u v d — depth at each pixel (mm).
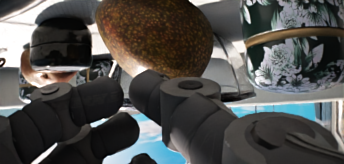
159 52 157
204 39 168
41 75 324
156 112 76
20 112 61
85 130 89
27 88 412
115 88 82
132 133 94
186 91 68
